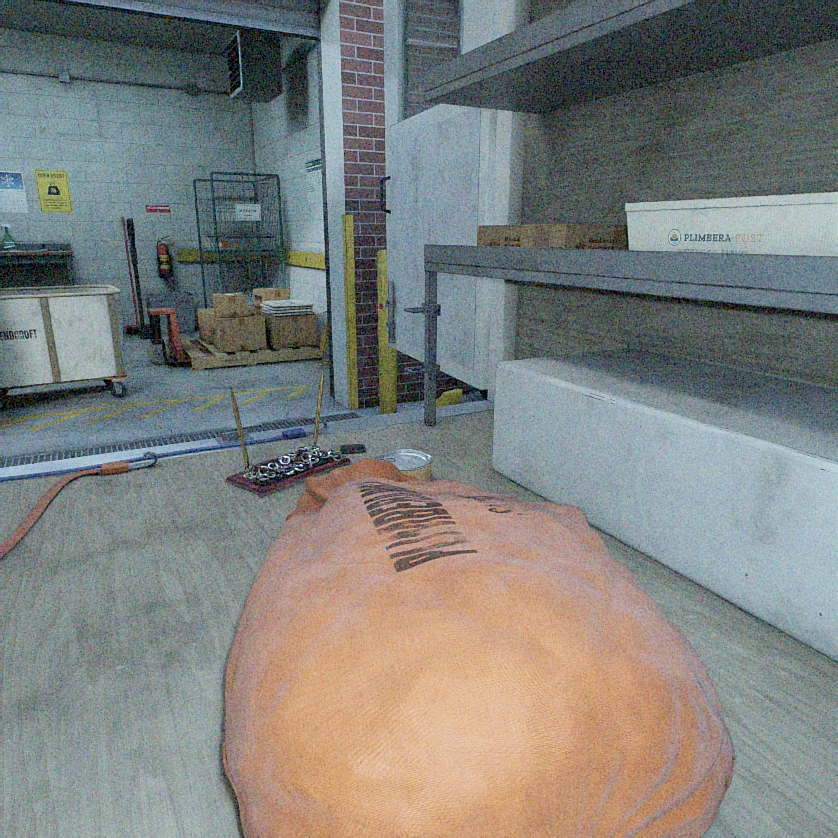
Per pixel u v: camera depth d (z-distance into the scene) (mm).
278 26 3602
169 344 5659
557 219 1682
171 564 1015
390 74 2554
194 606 901
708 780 459
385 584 510
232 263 7652
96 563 1018
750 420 919
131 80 6703
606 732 417
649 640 488
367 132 3666
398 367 4154
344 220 3746
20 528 1128
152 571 994
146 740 663
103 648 810
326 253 4112
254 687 484
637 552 1054
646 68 1221
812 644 801
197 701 718
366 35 3526
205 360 5241
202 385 4727
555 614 473
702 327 1332
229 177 7392
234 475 1347
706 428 900
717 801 470
